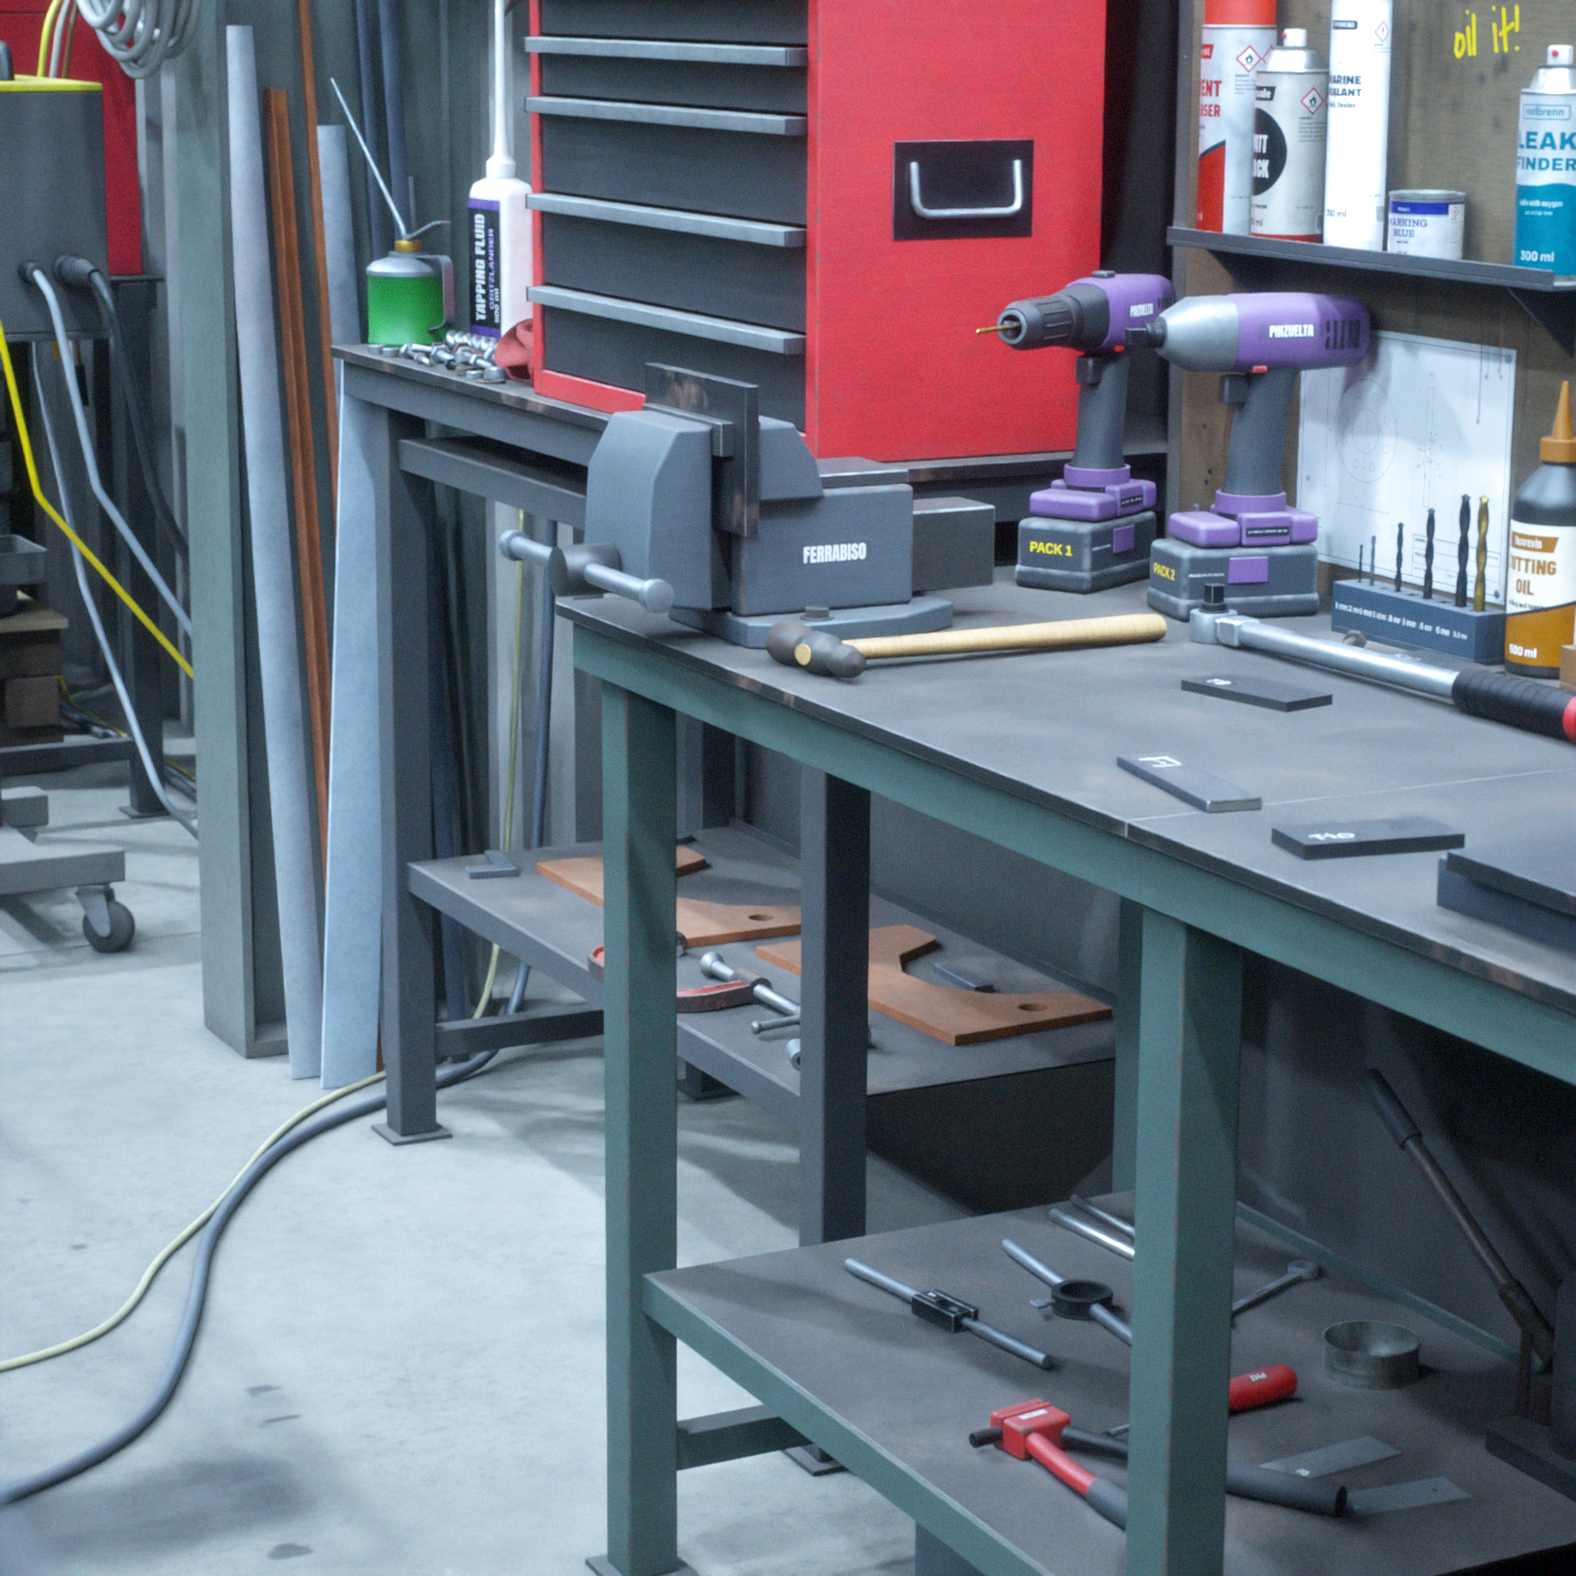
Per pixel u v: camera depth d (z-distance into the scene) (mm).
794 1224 4230
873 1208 4287
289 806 4745
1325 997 3282
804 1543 3369
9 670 6518
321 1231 4196
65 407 7510
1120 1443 2795
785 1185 4366
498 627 5506
